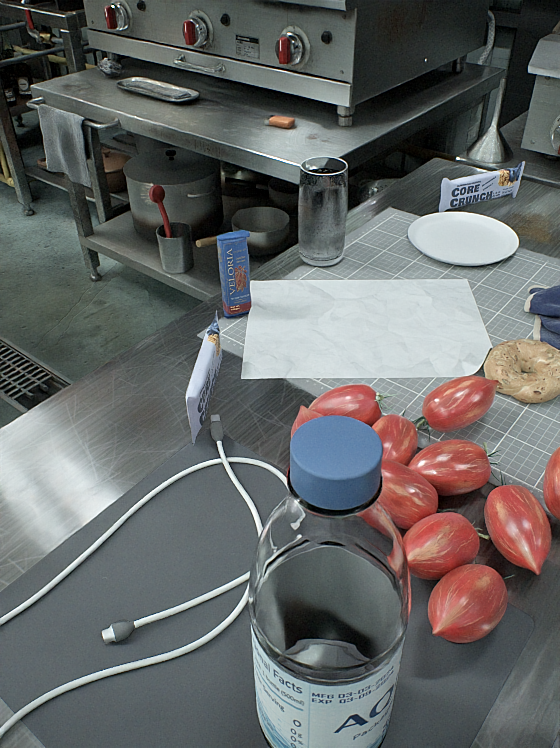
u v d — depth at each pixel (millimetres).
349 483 280
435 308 847
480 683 474
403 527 554
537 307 816
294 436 299
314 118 1606
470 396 643
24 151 3197
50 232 2537
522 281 896
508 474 627
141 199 2024
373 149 1511
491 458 644
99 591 535
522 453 648
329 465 284
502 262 936
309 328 816
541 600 527
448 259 932
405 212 1063
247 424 688
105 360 1912
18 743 448
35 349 1957
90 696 470
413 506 540
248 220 2122
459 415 641
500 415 691
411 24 1543
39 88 1830
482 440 663
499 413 693
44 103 1845
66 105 1789
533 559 513
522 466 635
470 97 1807
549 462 588
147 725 454
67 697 469
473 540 525
